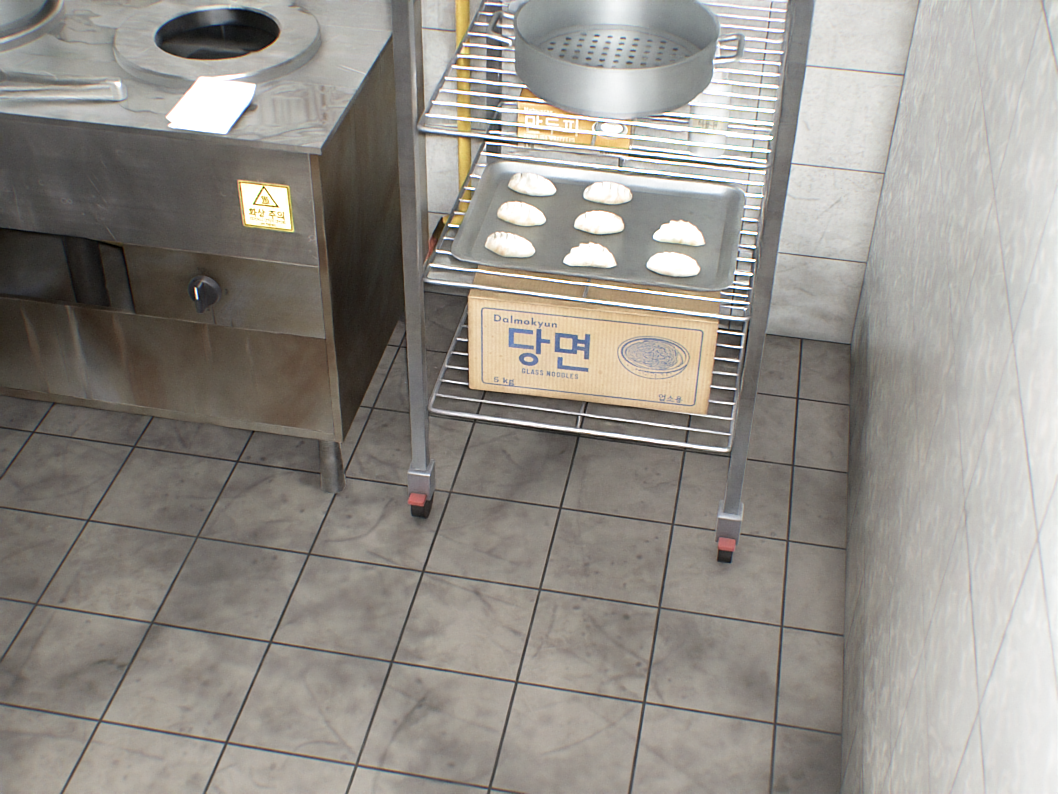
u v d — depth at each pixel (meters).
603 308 2.242
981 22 1.672
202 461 2.588
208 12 2.371
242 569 2.379
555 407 2.725
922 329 1.833
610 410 2.721
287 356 2.322
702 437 2.663
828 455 2.629
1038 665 0.991
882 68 2.520
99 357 2.404
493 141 2.679
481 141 2.768
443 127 2.765
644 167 2.735
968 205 1.586
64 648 2.239
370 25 2.366
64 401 2.486
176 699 2.164
